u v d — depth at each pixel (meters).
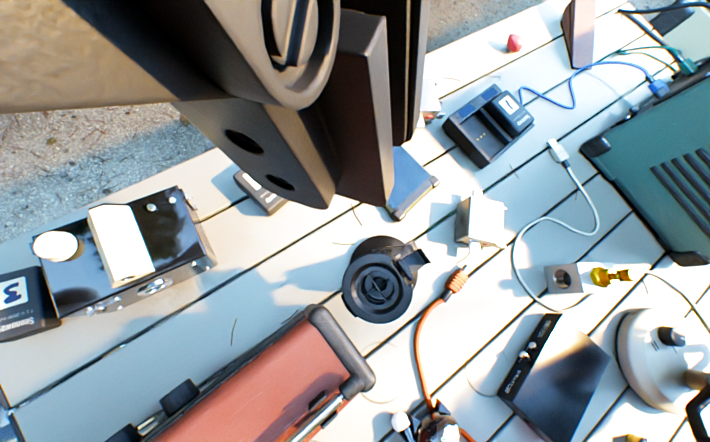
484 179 0.382
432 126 0.390
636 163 0.372
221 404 0.169
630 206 0.415
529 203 0.385
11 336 0.234
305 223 0.324
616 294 0.372
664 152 0.344
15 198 0.913
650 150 0.353
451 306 0.328
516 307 0.342
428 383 0.302
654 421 0.336
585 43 0.466
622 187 0.400
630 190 0.393
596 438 0.318
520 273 0.355
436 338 0.316
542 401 0.291
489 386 0.312
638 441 0.312
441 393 0.302
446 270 0.339
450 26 1.461
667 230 0.381
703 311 0.390
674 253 0.387
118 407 0.251
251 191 0.300
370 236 0.333
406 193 0.342
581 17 0.463
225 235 0.305
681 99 0.310
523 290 0.350
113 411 0.249
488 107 0.380
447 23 1.463
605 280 0.306
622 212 0.409
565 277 0.347
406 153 0.357
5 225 0.888
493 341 0.327
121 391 0.254
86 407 0.247
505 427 0.304
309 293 0.304
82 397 0.248
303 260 0.312
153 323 0.273
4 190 0.913
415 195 0.344
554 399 0.294
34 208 0.915
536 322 0.342
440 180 0.370
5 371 0.244
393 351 0.304
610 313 0.365
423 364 0.306
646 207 0.387
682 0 0.578
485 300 0.337
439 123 0.394
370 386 0.184
